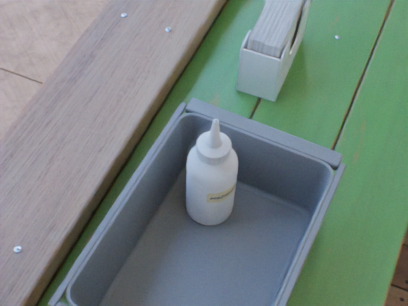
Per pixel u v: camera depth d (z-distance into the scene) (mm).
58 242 828
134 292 840
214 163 805
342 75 1083
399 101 1055
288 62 1047
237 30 1134
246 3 1175
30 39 2439
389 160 986
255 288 850
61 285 735
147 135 995
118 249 828
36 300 812
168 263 866
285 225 906
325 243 900
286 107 1038
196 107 892
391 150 997
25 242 826
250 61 996
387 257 891
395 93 1064
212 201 851
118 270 850
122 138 926
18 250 817
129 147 939
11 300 781
